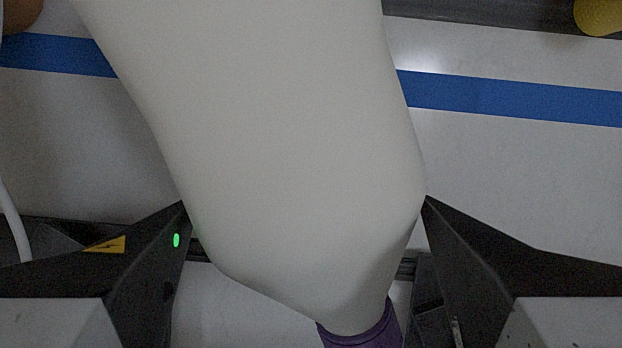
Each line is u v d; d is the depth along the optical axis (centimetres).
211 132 9.3
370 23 9.5
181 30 8.2
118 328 7.9
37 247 35.6
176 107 9.2
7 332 6.6
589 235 39.9
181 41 8.3
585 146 38.5
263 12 8.3
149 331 9.4
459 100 37.7
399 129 10.6
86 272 8.2
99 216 39.5
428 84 37.5
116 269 8.3
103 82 37.4
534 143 38.4
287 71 9.0
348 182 10.2
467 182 39.0
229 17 8.2
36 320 6.8
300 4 8.4
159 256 10.0
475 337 9.0
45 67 37.2
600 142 38.4
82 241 36.1
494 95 37.7
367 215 10.7
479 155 38.6
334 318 13.8
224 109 9.1
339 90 9.5
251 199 10.0
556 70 37.3
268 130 9.4
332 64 9.2
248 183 9.8
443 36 36.8
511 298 7.5
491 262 8.6
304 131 9.6
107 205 39.3
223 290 40.7
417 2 36.1
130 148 38.4
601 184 39.1
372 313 14.2
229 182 9.8
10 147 38.4
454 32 36.8
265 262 10.8
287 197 10.1
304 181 10.0
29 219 36.8
